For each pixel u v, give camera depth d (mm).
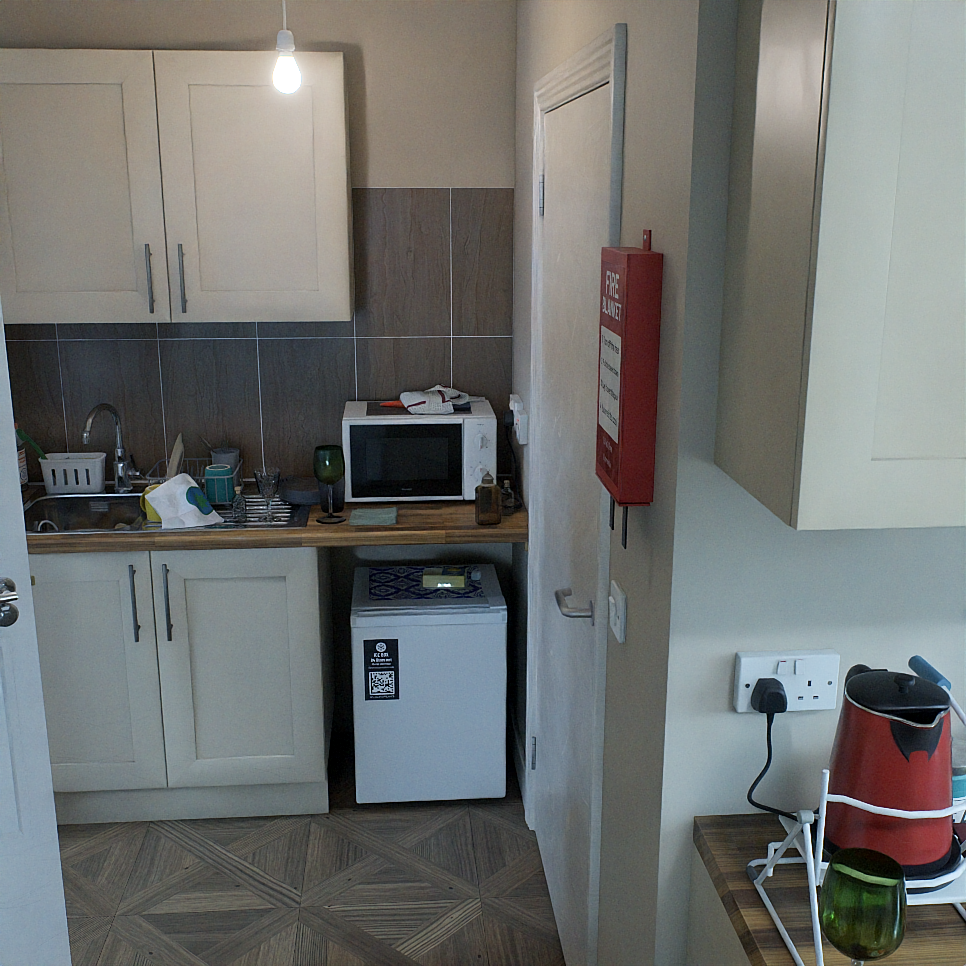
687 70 1442
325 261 3138
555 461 2696
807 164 1170
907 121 1132
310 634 3138
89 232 3074
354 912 2894
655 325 1612
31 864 2490
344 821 3312
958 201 1157
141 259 3096
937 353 1196
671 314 1549
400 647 3237
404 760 3328
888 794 1305
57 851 2518
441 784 3358
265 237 3115
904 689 1323
